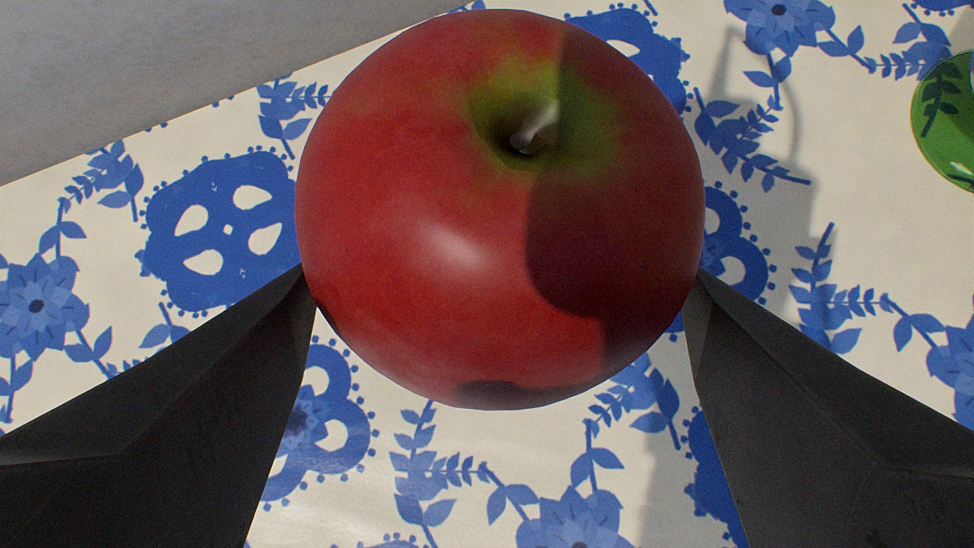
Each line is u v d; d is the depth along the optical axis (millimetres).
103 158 410
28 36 385
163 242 396
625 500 353
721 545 346
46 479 64
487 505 355
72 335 387
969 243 373
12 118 442
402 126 93
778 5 411
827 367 90
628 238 92
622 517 351
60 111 453
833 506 81
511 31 103
